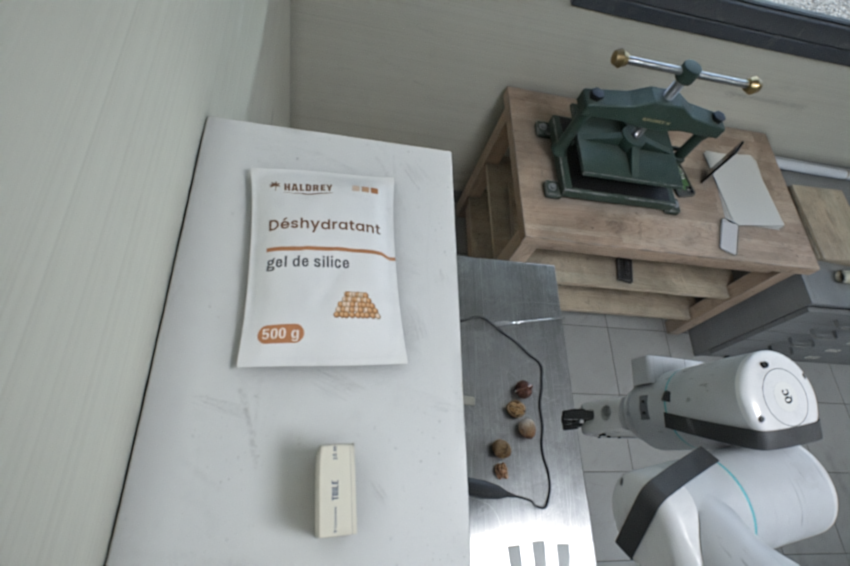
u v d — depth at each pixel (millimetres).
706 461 523
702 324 2346
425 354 507
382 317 489
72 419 304
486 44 1652
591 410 778
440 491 455
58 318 276
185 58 471
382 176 587
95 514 354
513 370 1129
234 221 517
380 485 444
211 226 509
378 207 542
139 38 356
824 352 2307
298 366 471
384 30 1596
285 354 457
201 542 395
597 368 2223
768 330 2026
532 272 1255
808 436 525
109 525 383
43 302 259
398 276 537
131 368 398
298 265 482
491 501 997
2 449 237
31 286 247
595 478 2008
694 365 631
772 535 501
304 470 435
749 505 495
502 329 1166
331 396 467
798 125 2033
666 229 1683
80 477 323
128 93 345
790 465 533
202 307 472
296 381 465
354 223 518
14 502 252
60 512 301
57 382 281
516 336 1167
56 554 302
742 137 2001
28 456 260
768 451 547
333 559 412
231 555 396
